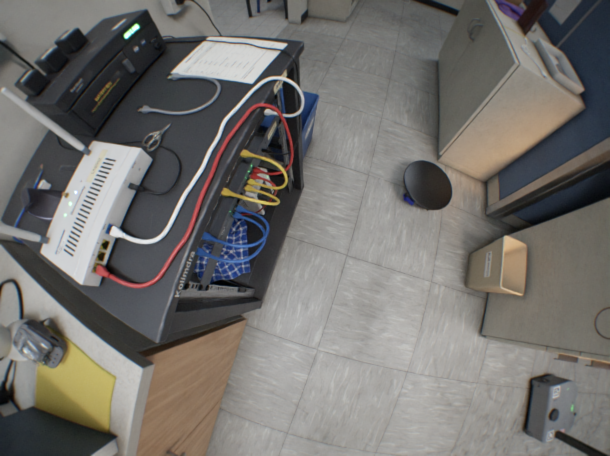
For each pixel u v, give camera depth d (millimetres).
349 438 804
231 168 302
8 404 177
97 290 242
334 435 809
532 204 795
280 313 952
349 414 836
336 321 945
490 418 793
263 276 918
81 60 233
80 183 245
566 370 824
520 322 685
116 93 310
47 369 213
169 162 290
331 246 1026
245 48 359
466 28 866
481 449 747
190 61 354
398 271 998
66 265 214
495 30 584
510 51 500
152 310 238
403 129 1203
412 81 1328
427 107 1262
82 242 222
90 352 228
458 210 1077
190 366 423
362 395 859
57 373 213
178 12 533
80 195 240
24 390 198
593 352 352
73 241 223
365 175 1118
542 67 486
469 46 827
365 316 949
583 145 469
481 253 901
